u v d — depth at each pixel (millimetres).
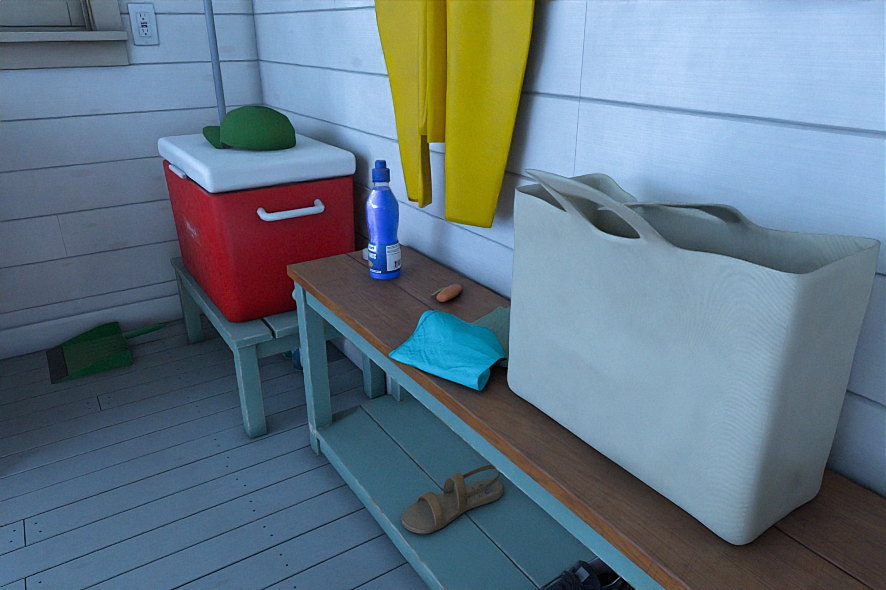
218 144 1602
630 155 901
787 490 639
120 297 2113
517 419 828
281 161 1466
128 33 1886
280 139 1572
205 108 2071
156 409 1704
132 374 1877
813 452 642
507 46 1001
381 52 1423
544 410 831
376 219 1236
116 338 2088
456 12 1005
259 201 1462
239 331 1503
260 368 1907
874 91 631
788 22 685
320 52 1693
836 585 581
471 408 853
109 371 1894
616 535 648
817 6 657
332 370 1894
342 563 1213
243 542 1263
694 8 772
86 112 1892
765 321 537
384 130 1489
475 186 1101
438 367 922
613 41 884
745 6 720
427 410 1559
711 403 606
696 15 772
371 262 1278
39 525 1309
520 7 967
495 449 843
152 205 2075
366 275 1310
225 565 1210
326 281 1280
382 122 1489
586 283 726
